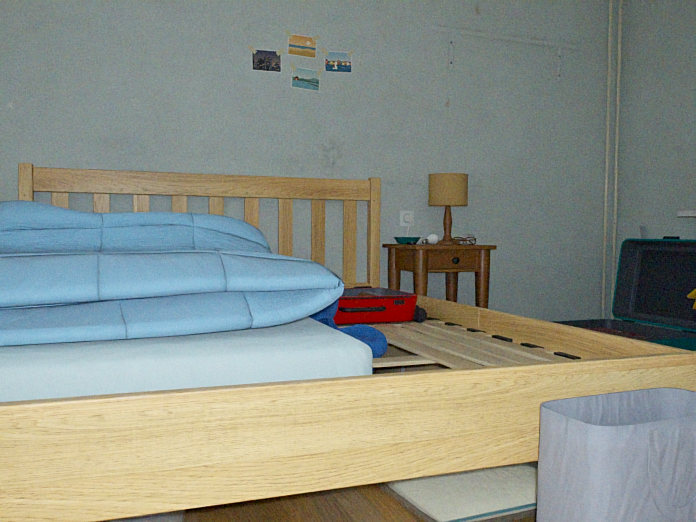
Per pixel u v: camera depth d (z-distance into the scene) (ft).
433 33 11.126
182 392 3.206
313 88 10.415
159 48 9.570
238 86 9.999
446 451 3.738
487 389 3.818
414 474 3.672
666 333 10.685
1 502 2.938
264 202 10.217
